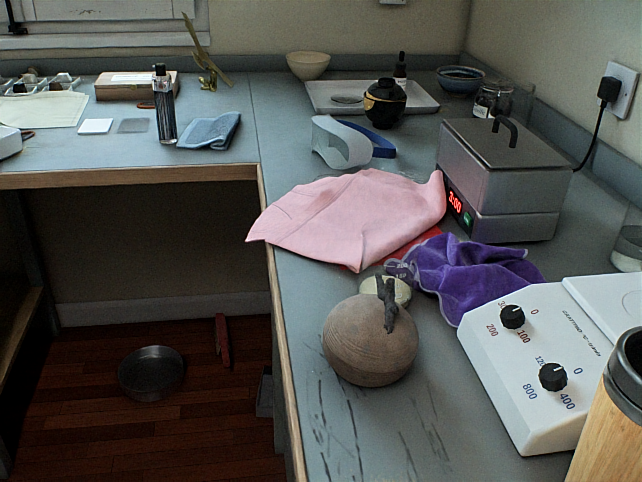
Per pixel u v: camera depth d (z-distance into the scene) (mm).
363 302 555
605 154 1004
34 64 1460
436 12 1568
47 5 1423
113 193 1713
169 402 1672
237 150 1075
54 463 1471
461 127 850
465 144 811
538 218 781
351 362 532
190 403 1672
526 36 1281
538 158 756
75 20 1473
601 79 975
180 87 1417
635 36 927
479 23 1520
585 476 408
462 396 557
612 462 378
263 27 1519
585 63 1069
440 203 854
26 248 1699
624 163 955
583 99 1084
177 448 1532
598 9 1018
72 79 1421
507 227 781
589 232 850
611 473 382
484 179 741
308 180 972
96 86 1290
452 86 1376
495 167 728
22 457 1482
